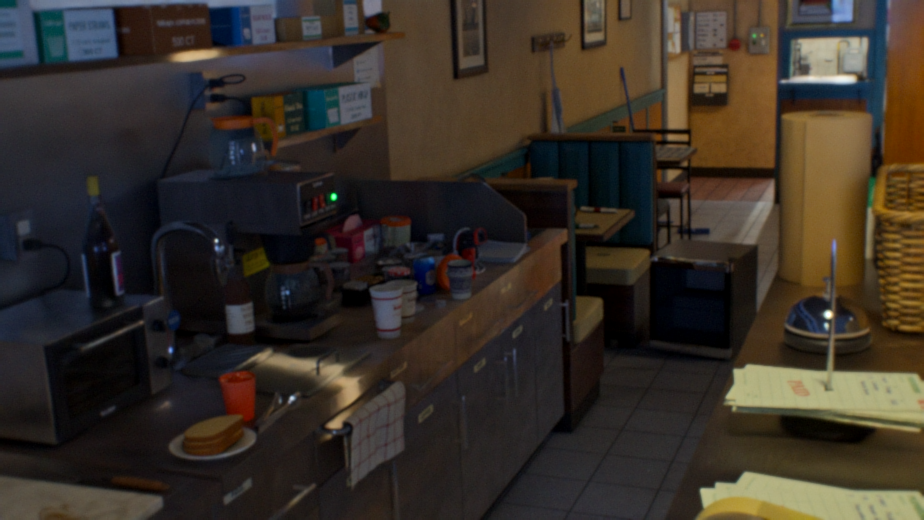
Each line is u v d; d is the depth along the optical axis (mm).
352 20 3793
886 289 1131
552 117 6464
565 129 6609
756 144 10808
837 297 1095
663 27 9547
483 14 5453
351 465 2633
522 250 3936
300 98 3615
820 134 1288
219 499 2121
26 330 2364
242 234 3022
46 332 2342
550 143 6071
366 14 4302
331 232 3981
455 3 5093
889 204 1456
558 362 4416
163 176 3145
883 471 814
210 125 3359
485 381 3622
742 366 1055
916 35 8891
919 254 1104
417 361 3091
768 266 7369
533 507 4000
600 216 5395
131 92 3007
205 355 2840
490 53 5629
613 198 6005
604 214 5441
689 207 8043
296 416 2453
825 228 1311
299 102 3609
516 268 3776
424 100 4874
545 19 6469
